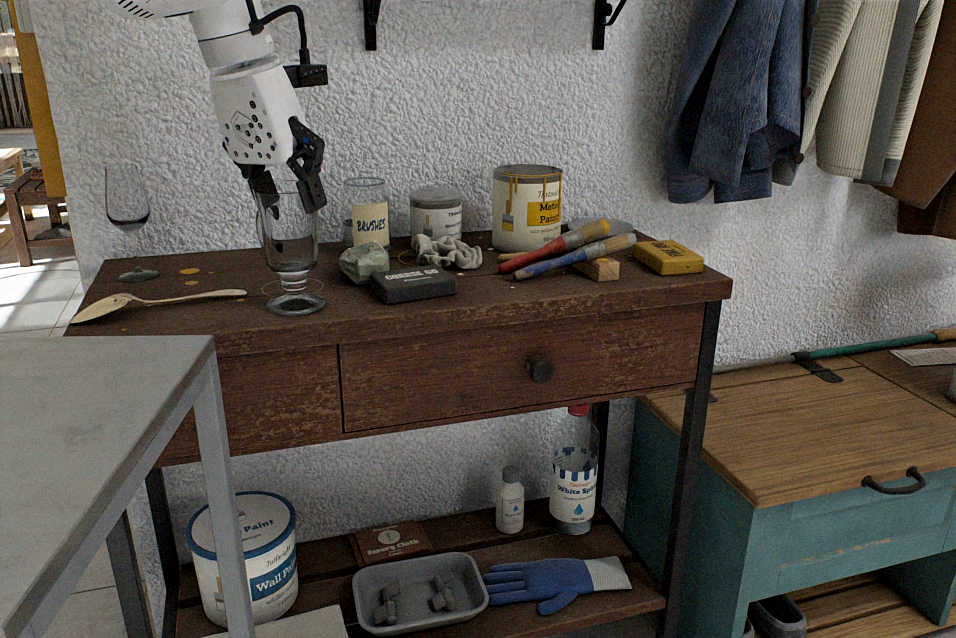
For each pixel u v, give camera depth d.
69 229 4.154
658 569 1.472
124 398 0.649
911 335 1.697
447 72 1.170
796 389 1.452
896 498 1.267
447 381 0.974
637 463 1.511
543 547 1.373
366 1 1.087
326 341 0.889
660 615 1.286
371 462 1.384
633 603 1.241
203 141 1.099
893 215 1.553
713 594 1.288
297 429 0.935
